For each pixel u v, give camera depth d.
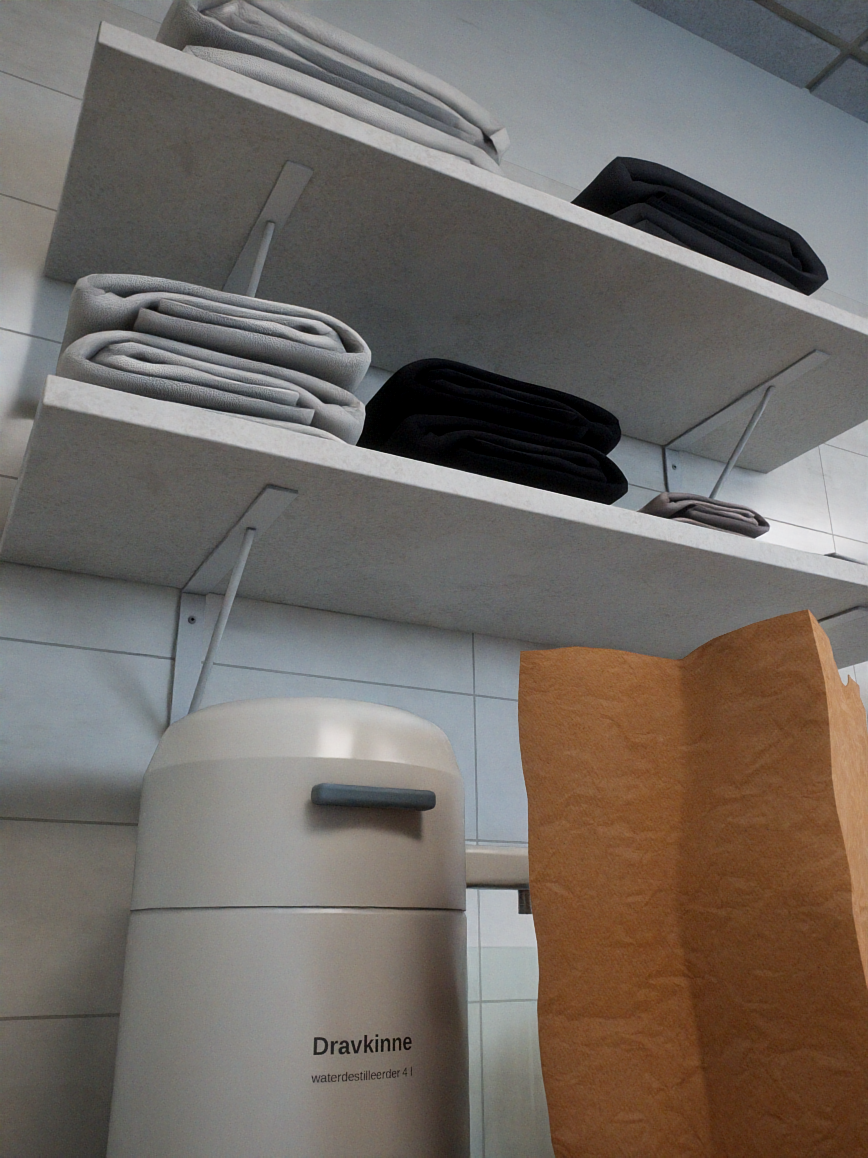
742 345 1.073
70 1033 0.769
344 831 0.593
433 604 0.967
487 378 0.892
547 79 1.437
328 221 0.885
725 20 1.636
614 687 0.524
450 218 0.882
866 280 1.669
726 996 0.453
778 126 1.693
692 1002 0.470
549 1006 0.483
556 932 0.493
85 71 1.057
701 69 1.637
